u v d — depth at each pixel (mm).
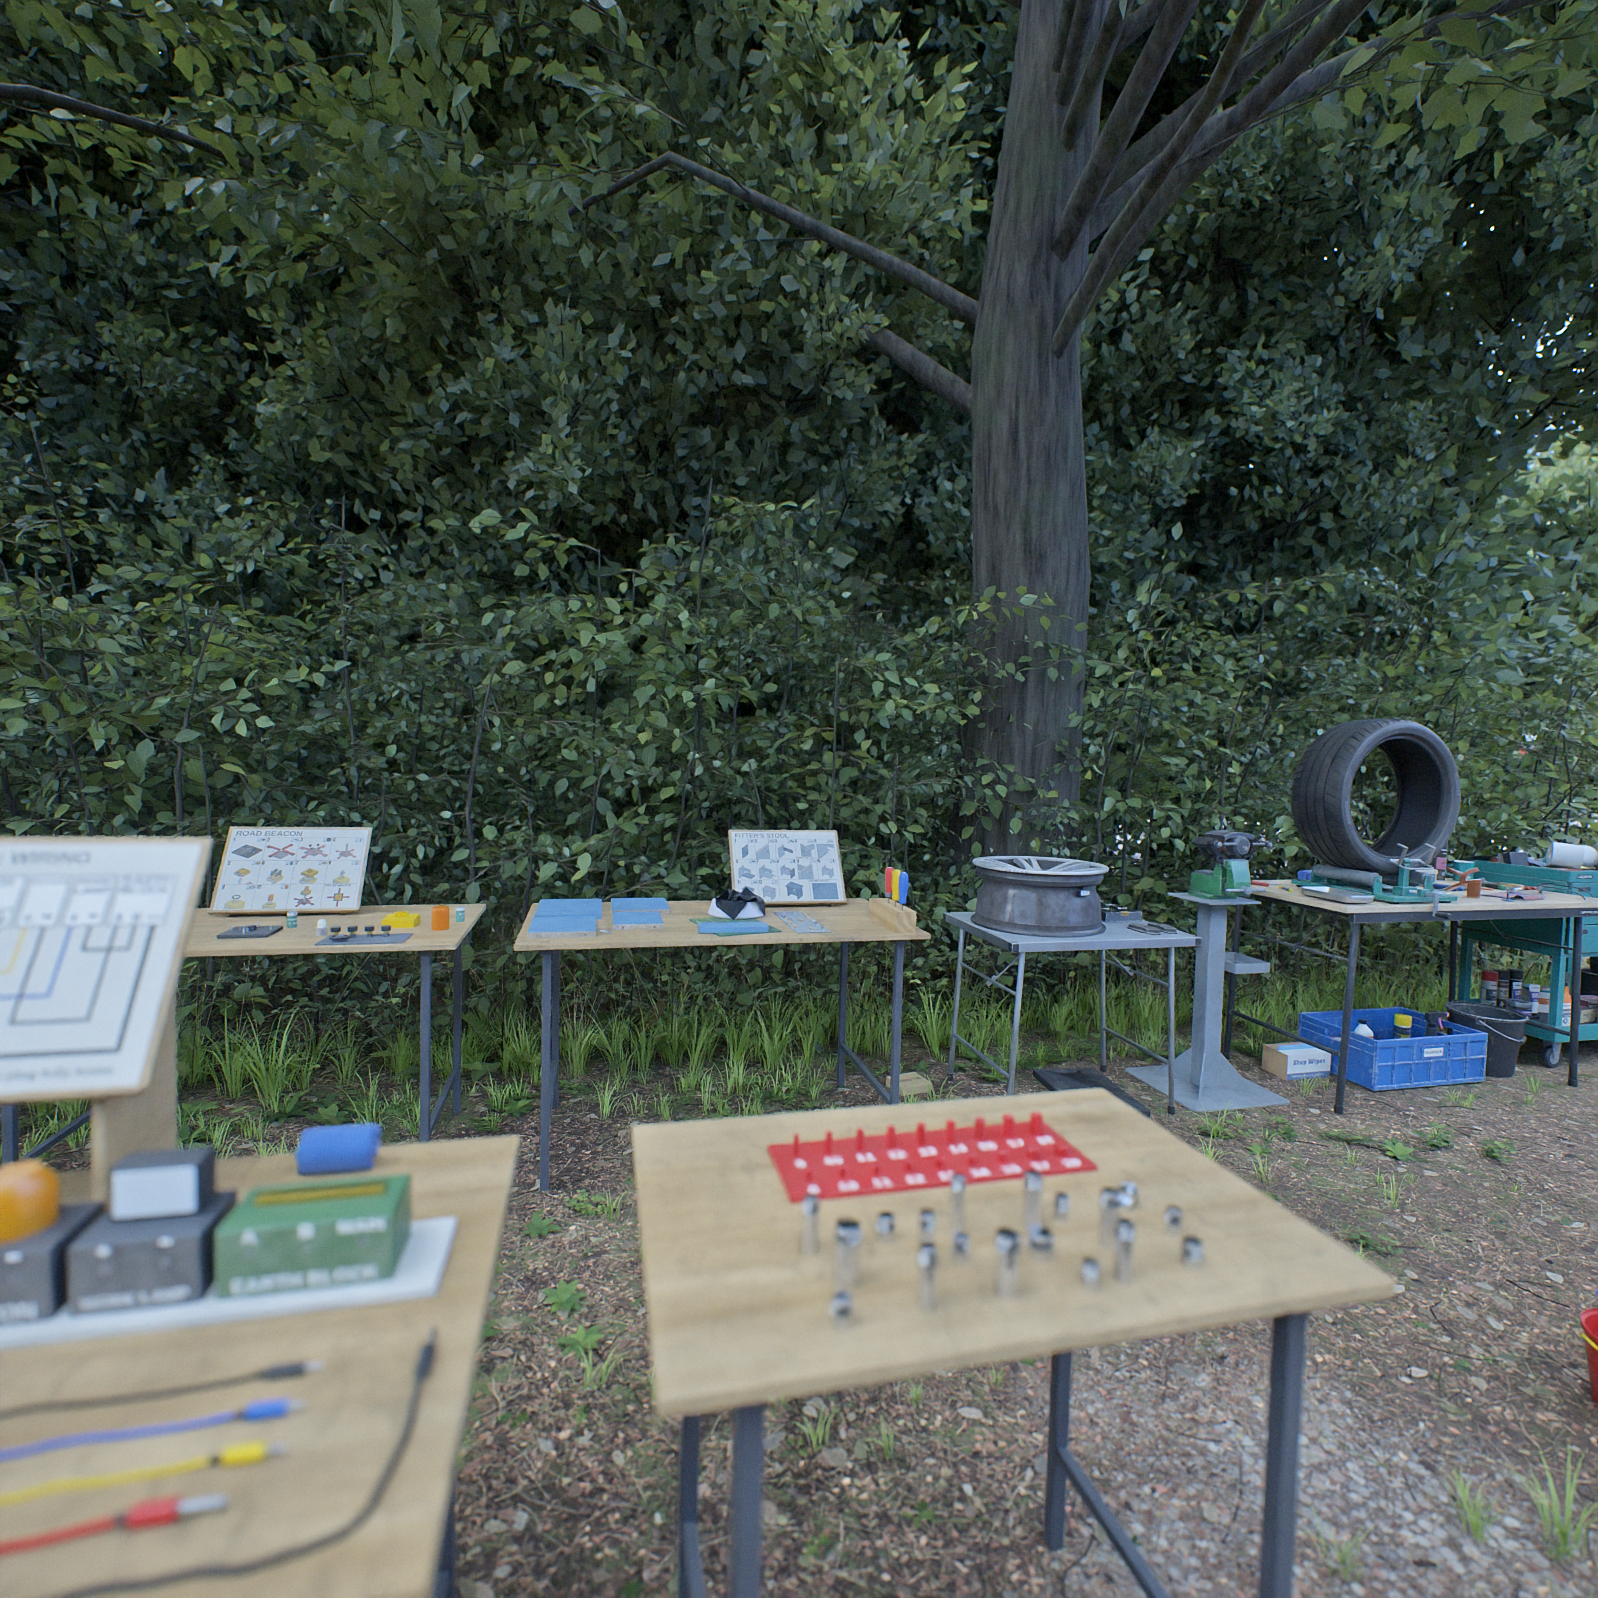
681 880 3585
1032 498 4105
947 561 7080
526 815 4640
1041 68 4101
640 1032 3624
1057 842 3870
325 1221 826
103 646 3049
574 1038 3520
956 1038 3435
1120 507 6942
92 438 6023
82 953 974
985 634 4169
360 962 3902
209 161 6040
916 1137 1212
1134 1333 829
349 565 6410
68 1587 541
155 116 5620
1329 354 6972
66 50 5884
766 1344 784
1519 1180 2730
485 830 3576
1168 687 4473
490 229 5073
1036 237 4064
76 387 5929
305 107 4263
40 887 999
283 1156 1122
